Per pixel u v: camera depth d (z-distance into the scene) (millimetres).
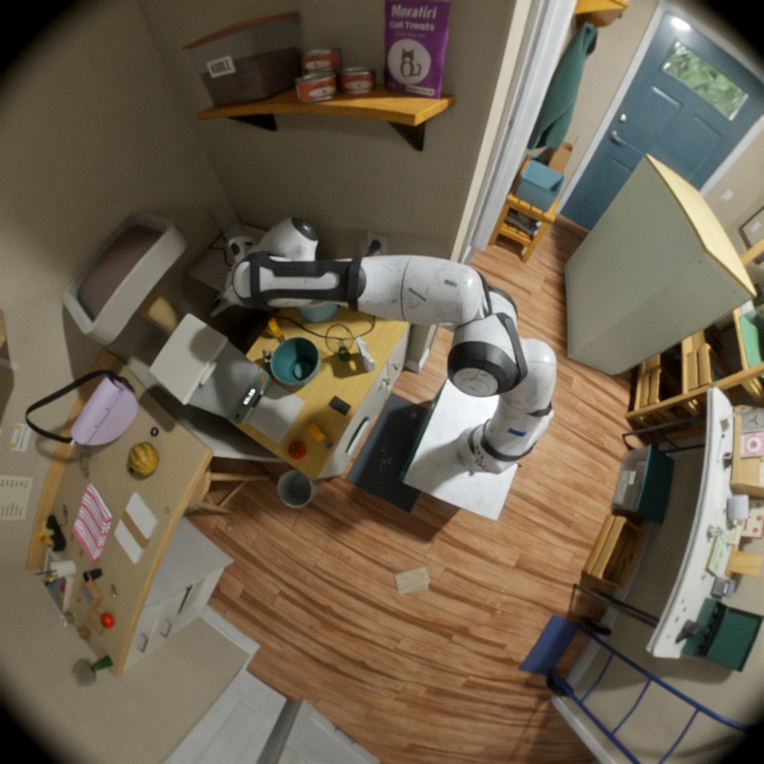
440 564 1191
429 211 562
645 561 1002
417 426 1404
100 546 498
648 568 951
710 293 614
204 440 712
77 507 537
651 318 926
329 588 1148
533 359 396
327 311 909
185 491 586
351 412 861
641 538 1051
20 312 313
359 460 1350
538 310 1642
